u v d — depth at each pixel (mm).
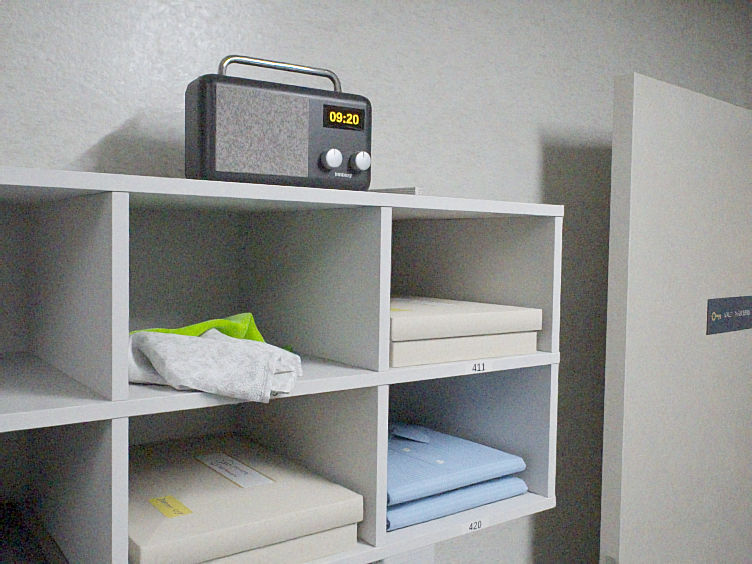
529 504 1053
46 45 1011
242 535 791
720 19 2033
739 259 1714
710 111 1583
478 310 1023
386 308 886
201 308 1154
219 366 761
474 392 1202
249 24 1191
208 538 768
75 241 795
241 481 933
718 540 1706
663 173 1459
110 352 697
